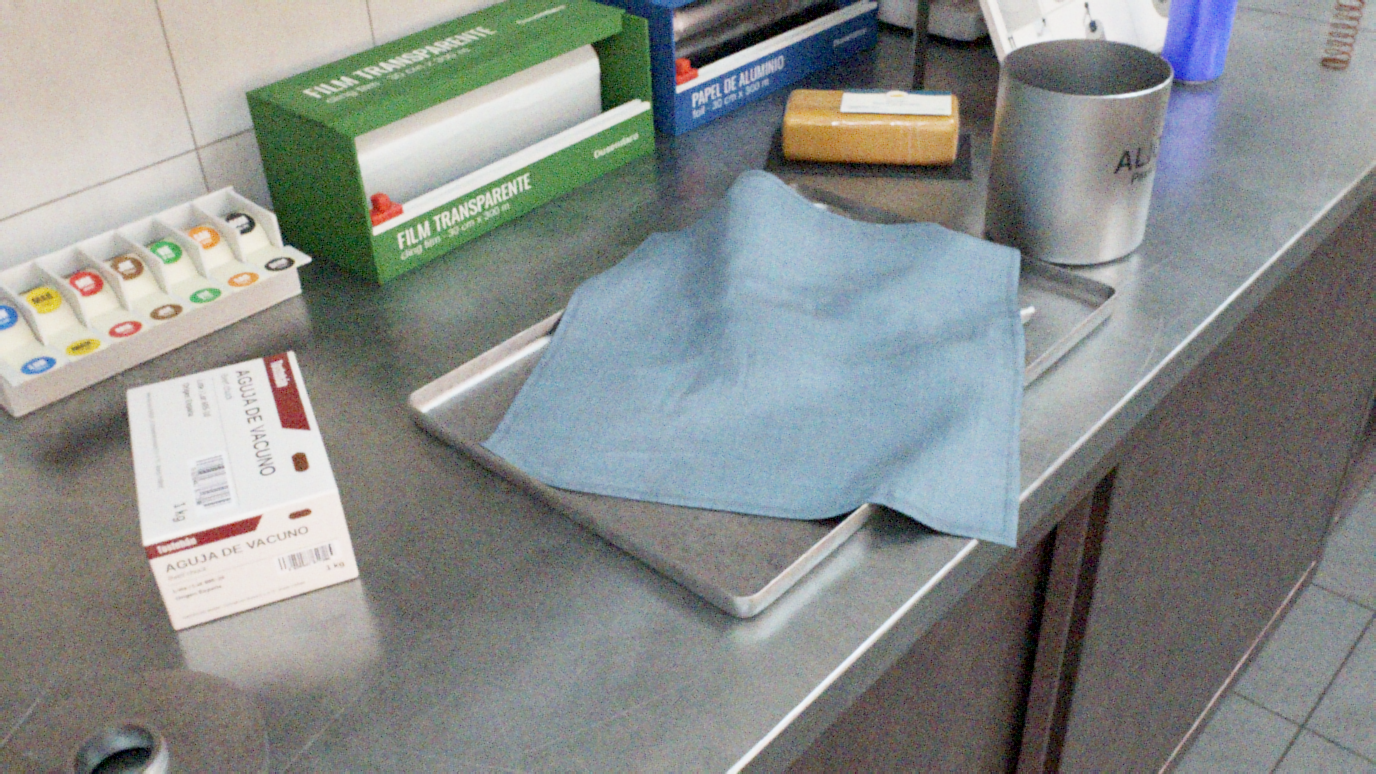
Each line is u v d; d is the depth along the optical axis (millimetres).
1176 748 1578
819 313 999
